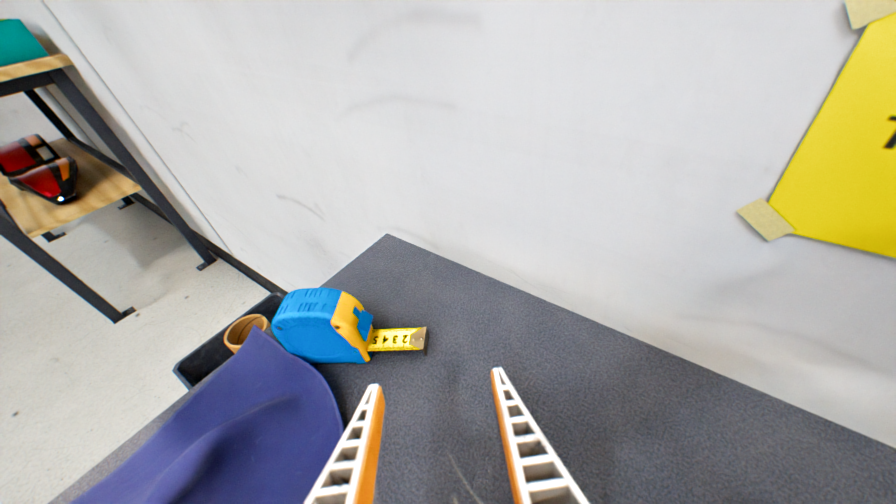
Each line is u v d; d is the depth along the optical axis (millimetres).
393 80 391
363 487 117
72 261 1847
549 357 335
